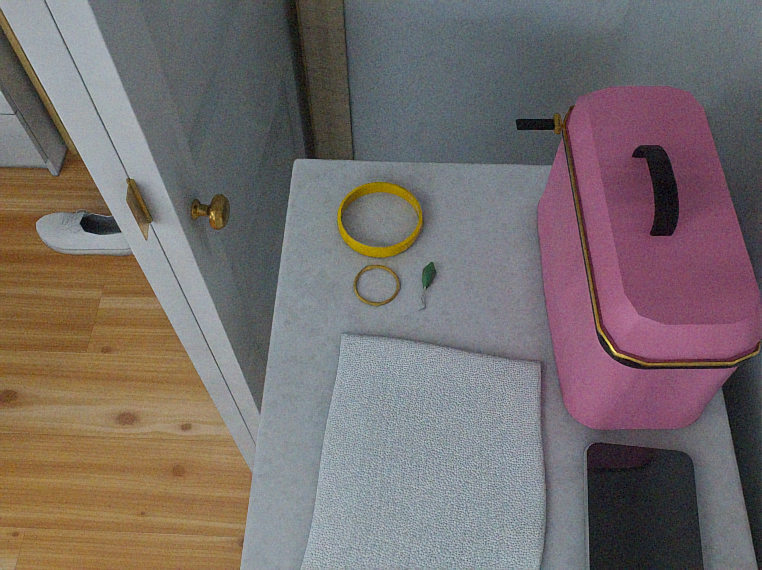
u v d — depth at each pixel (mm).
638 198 460
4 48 1673
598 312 448
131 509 1519
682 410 494
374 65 1052
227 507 1519
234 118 811
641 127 489
